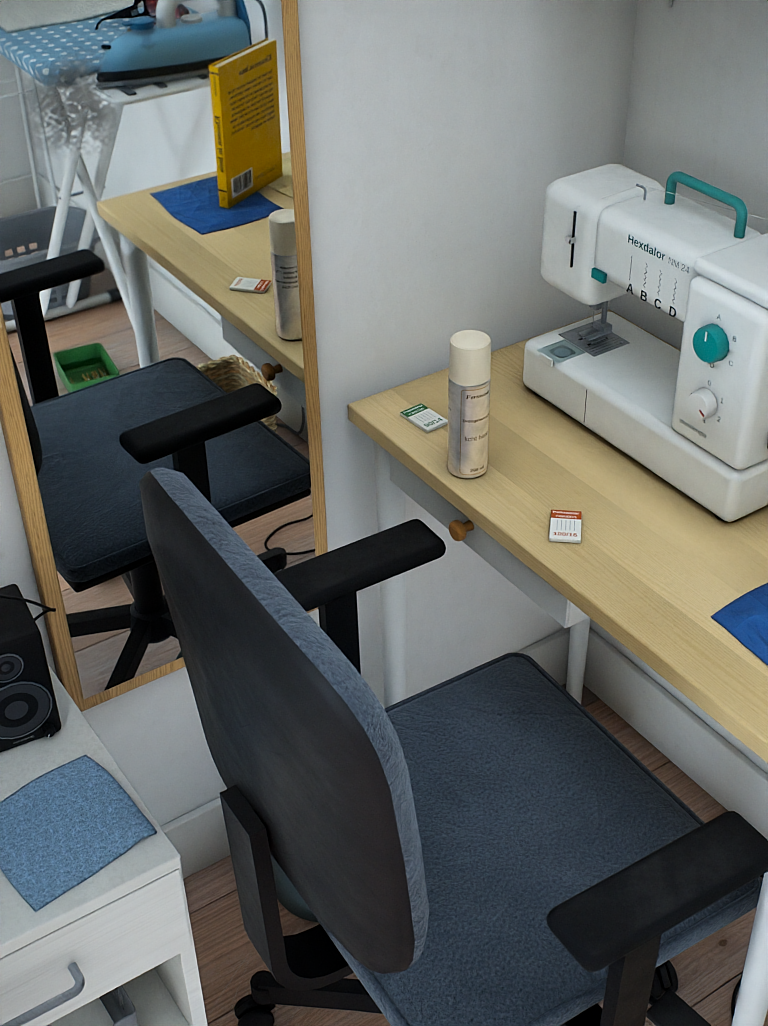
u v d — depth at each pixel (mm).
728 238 1483
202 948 1970
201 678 1280
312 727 1048
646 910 1207
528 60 1676
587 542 1518
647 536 1525
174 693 1879
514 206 1784
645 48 1746
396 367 1808
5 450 1533
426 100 1620
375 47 1543
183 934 1485
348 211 1636
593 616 1444
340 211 1630
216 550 1124
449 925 1429
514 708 1701
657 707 2224
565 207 1596
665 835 1532
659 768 2234
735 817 1290
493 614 2201
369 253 1686
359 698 1024
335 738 1036
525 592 1602
